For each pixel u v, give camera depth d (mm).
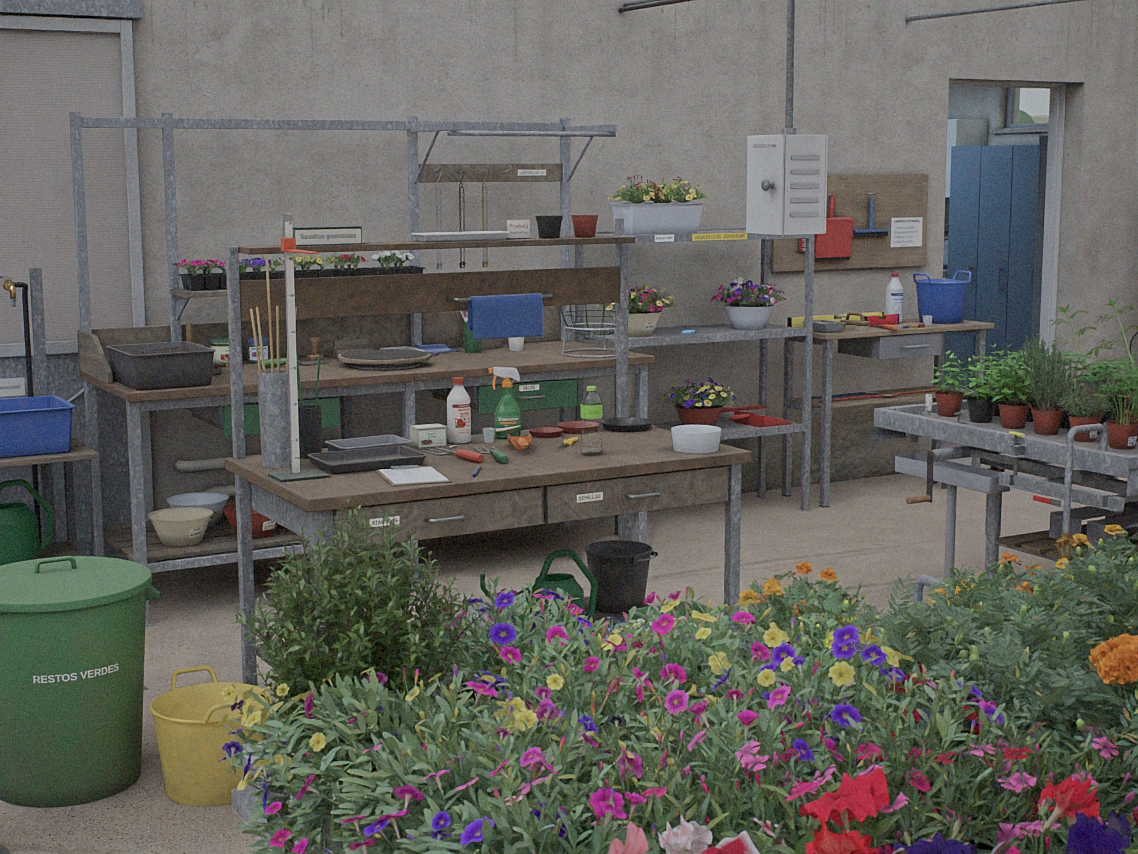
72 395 6422
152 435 6649
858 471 8538
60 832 4029
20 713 4128
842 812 1939
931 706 2440
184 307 6325
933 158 8502
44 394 6205
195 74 6535
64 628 4088
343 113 6866
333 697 2430
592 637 2558
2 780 4207
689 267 7838
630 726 2656
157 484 6687
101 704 4184
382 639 2506
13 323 6277
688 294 7857
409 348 6923
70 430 5860
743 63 7833
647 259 7714
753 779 2283
